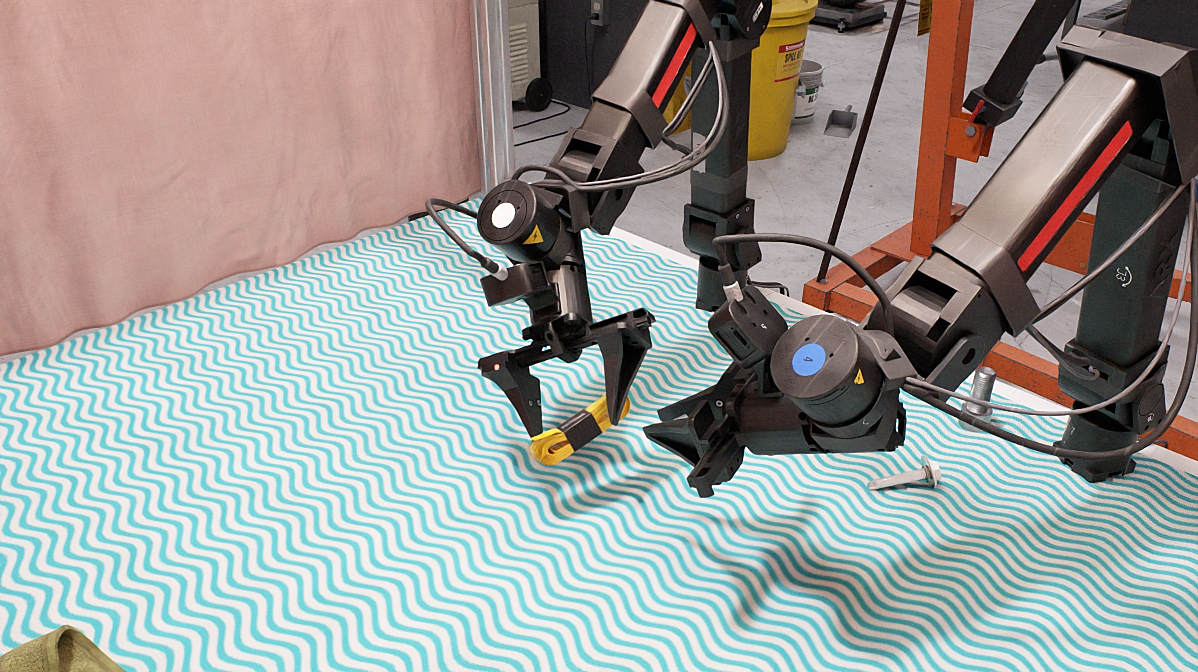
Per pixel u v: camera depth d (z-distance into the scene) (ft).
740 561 2.649
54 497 2.868
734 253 3.673
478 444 3.104
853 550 2.689
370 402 3.307
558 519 2.794
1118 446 2.888
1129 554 2.680
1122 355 2.660
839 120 13.743
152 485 2.919
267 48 3.848
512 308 3.891
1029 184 2.147
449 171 4.718
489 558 2.655
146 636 2.410
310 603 2.508
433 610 2.489
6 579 2.577
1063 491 2.914
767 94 12.003
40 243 3.491
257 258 4.145
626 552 2.678
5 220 3.349
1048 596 2.542
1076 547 2.703
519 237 2.683
